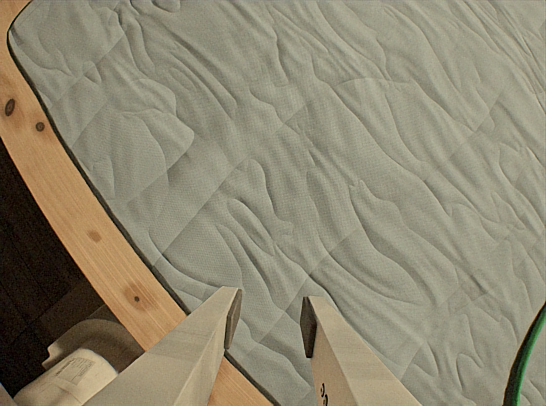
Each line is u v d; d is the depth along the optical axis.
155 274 0.233
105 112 0.236
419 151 0.228
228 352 0.229
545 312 0.214
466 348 0.222
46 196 0.238
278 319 0.228
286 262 0.229
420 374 0.219
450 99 0.228
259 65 0.233
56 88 0.239
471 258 0.224
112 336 0.300
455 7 0.230
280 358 0.228
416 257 0.226
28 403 0.181
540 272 0.221
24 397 0.185
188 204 0.232
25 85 0.242
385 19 0.231
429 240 0.226
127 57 0.237
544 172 0.224
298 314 0.228
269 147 0.231
